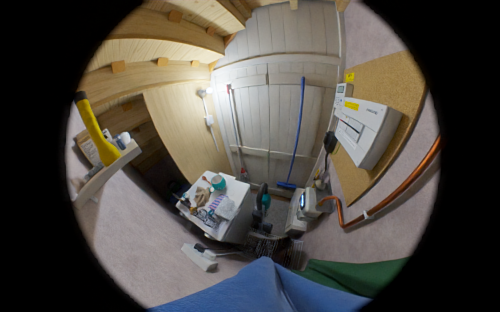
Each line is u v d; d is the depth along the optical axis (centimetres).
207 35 30.7
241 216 69.2
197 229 81.7
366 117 17.9
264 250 65.0
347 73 29.7
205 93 68.7
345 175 37.6
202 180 83.7
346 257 15.4
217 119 100.0
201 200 61.0
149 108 35.4
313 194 61.4
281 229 104.5
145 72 22.4
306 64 43.3
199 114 75.7
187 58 39.0
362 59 15.4
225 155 127.3
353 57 20.5
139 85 22.8
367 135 18.1
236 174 152.6
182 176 154.5
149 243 11.1
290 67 49.0
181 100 55.4
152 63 23.2
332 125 59.0
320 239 40.9
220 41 41.5
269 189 144.1
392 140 11.2
